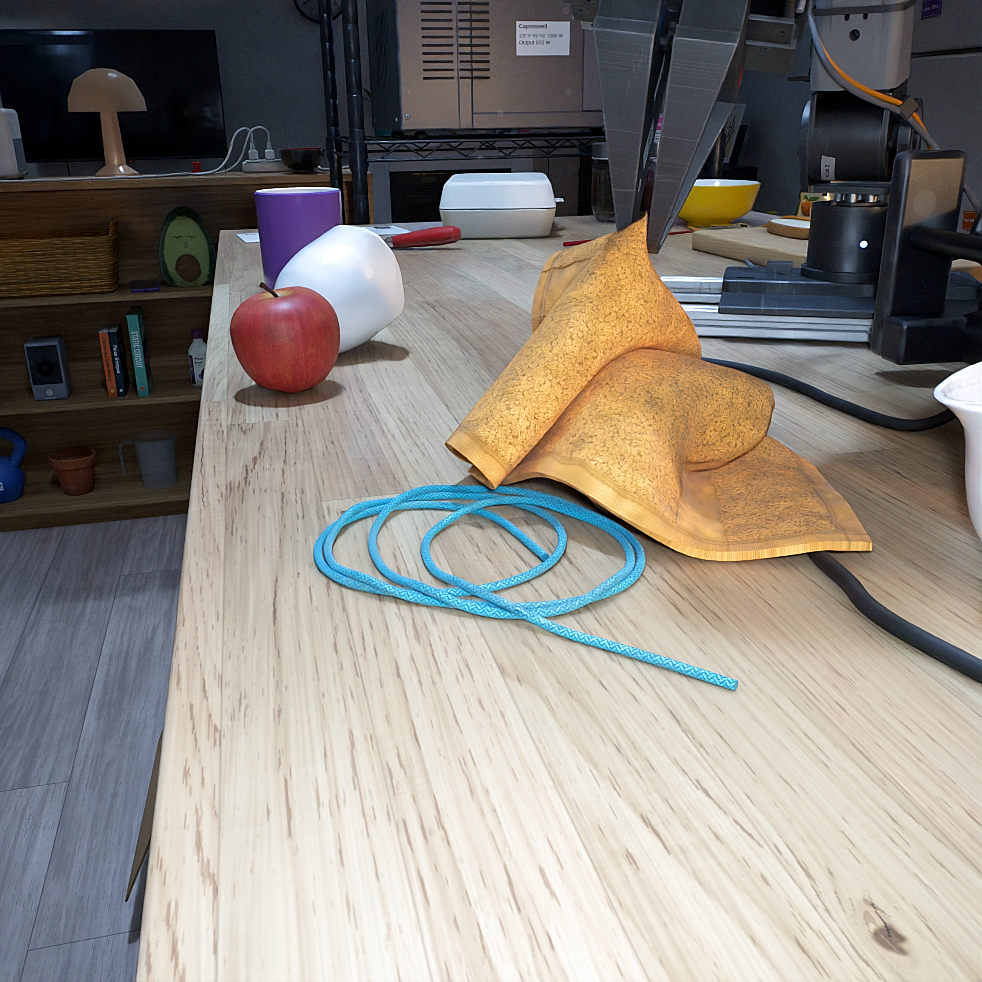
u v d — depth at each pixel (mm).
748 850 228
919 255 601
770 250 1051
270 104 5534
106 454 2889
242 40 5388
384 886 219
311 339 582
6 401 2658
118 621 2234
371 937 206
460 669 305
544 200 1314
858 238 733
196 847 232
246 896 217
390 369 664
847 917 209
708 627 327
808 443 505
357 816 241
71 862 1511
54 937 1373
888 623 319
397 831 236
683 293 871
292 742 270
